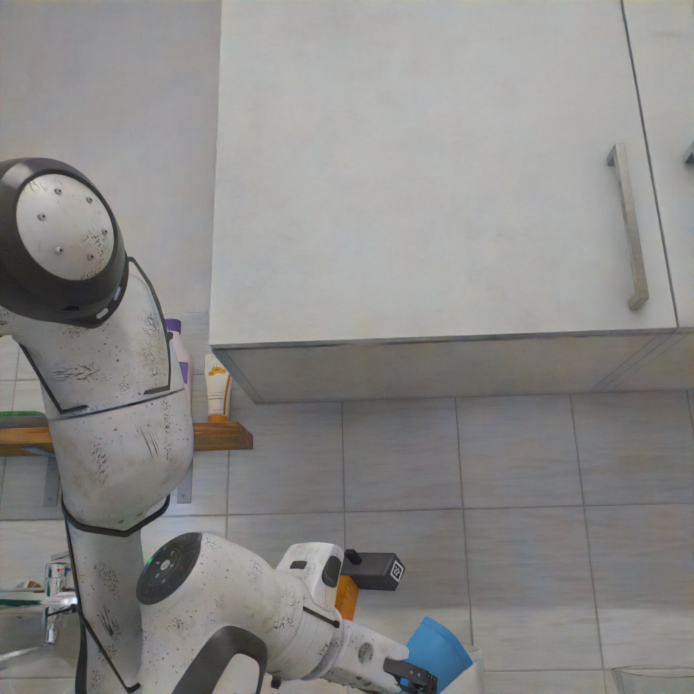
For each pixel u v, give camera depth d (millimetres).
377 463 1182
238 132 983
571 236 909
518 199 929
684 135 944
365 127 975
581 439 1176
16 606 1065
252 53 1022
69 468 529
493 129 963
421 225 925
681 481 1148
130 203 1358
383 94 989
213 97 1421
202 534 597
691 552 1114
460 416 1199
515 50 1000
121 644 613
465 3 1029
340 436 1200
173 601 550
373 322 888
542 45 1000
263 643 591
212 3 1493
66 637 1126
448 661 773
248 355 931
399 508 1158
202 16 1484
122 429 514
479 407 1202
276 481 1183
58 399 517
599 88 973
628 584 1105
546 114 966
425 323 884
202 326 1274
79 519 564
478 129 964
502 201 929
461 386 1126
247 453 1199
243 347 906
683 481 1147
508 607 1104
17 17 1509
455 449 1182
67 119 1424
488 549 1132
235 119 990
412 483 1169
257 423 1214
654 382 1128
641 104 963
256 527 1161
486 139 959
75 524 560
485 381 1097
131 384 519
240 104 997
